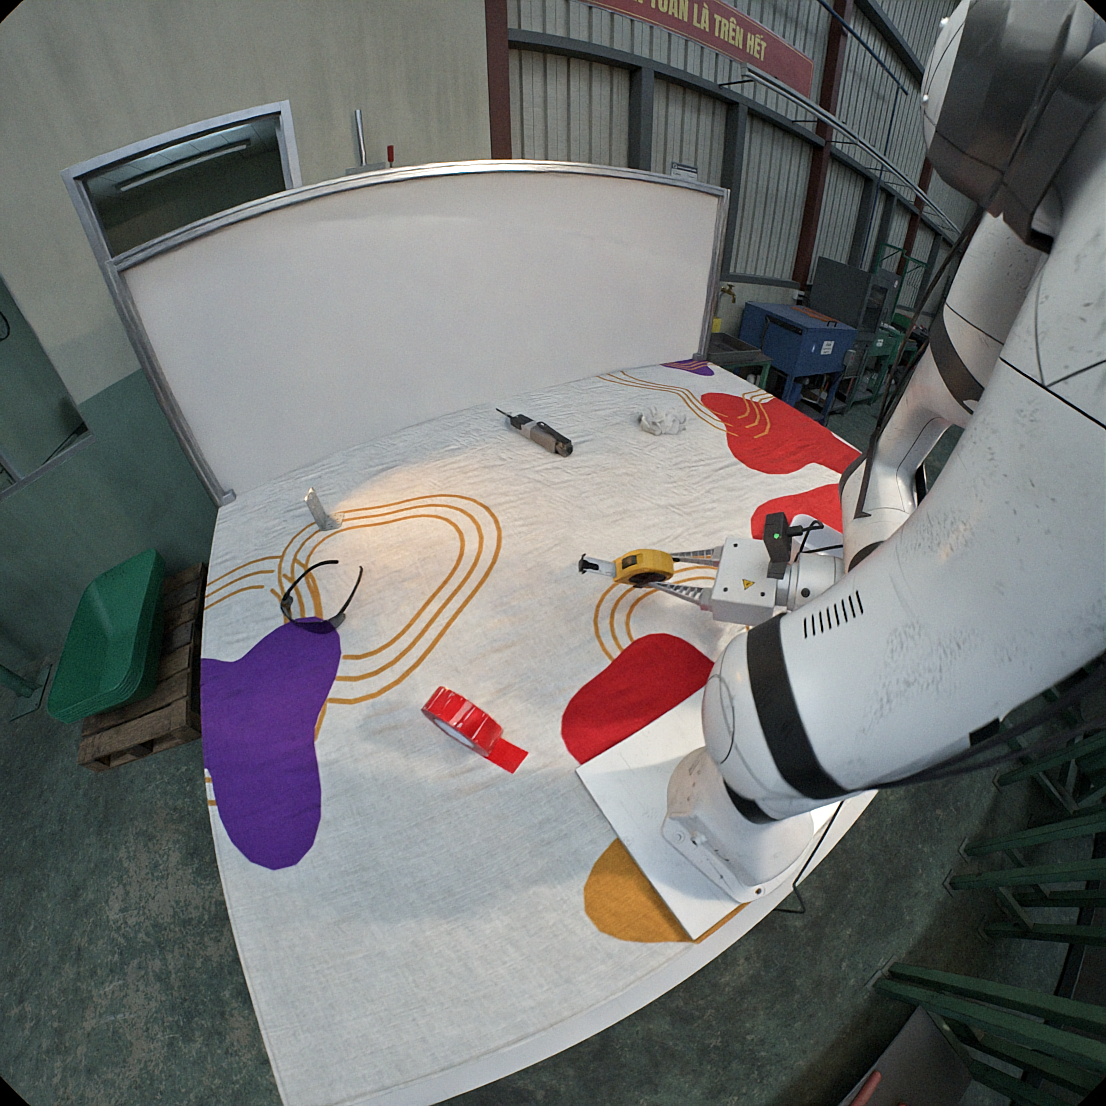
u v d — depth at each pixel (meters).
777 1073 0.439
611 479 0.897
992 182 0.061
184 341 0.595
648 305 1.200
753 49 1.047
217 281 0.562
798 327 1.966
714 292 1.252
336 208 0.605
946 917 0.625
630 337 1.261
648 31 0.920
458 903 0.356
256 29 0.448
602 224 0.928
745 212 1.930
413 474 0.925
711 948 0.305
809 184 1.866
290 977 0.251
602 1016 0.256
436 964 0.297
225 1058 0.394
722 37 0.979
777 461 0.963
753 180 1.759
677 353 1.409
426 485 0.894
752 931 0.785
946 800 0.923
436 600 0.674
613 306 1.146
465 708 0.441
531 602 0.670
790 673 0.158
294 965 0.263
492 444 1.004
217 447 0.800
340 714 0.524
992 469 0.085
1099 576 0.051
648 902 0.355
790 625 0.178
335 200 0.590
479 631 0.632
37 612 1.148
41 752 0.896
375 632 0.627
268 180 2.238
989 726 0.130
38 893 0.505
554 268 0.972
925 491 0.321
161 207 1.801
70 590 1.255
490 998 0.271
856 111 1.448
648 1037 0.584
